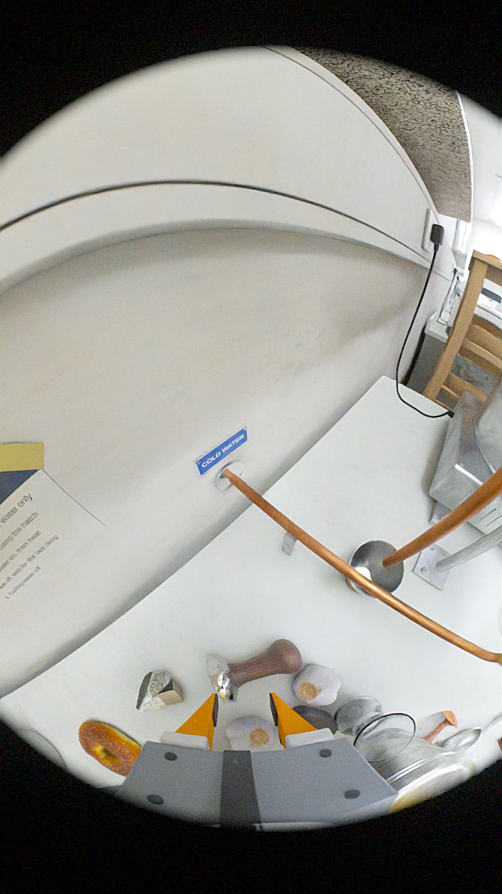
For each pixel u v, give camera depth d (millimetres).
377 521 298
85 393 99
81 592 149
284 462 386
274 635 199
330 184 83
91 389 101
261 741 85
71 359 84
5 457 67
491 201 1053
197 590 231
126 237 58
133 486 160
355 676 157
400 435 418
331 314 254
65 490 110
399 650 172
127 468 148
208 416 191
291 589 238
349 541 280
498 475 77
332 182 83
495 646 130
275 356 218
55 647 125
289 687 153
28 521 88
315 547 204
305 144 53
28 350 62
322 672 144
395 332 553
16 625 75
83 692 94
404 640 180
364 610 215
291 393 282
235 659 176
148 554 217
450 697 101
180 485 207
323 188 83
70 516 118
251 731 94
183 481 208
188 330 133
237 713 126
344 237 133
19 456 75
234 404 210
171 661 164
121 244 70
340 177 82
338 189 89
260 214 75
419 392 1228
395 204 140
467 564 235
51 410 86
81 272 64
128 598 222
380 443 402
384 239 165
